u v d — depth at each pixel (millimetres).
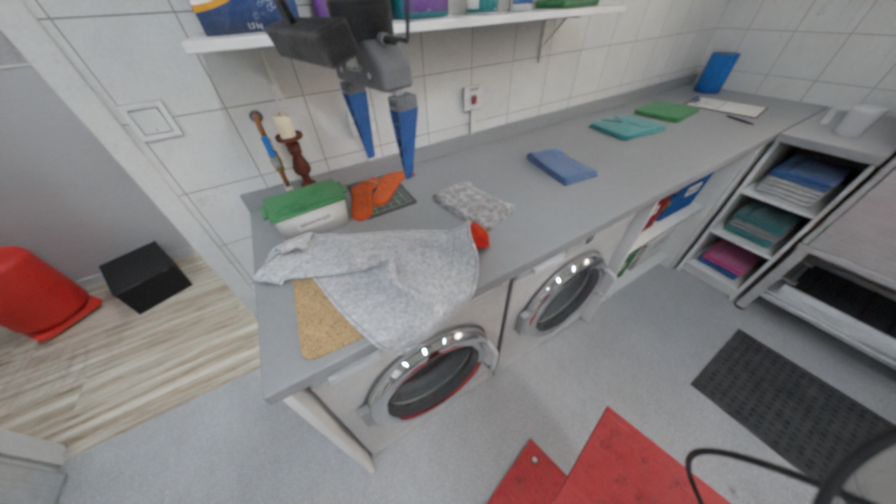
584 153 1119
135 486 1077
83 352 1516
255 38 519
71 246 1721
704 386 1264
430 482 1054
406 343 582
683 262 1745
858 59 1309
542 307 991
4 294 1391
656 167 1010
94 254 1801
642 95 1627
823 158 1500
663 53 1543
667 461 477
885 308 1327
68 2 531
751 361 1339
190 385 1361
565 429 1165
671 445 1110
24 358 1502
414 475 1071
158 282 1701
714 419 1171
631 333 1478
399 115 285
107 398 1329
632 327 1503
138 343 1545
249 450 1152
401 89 285
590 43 1239
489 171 1035
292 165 896
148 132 680
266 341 545
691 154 1077
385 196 911
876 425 1129
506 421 1195
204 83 688
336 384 685
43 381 1403
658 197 889
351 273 662
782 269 1353
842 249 1151
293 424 1217
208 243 892
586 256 1009
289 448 1152
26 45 529
